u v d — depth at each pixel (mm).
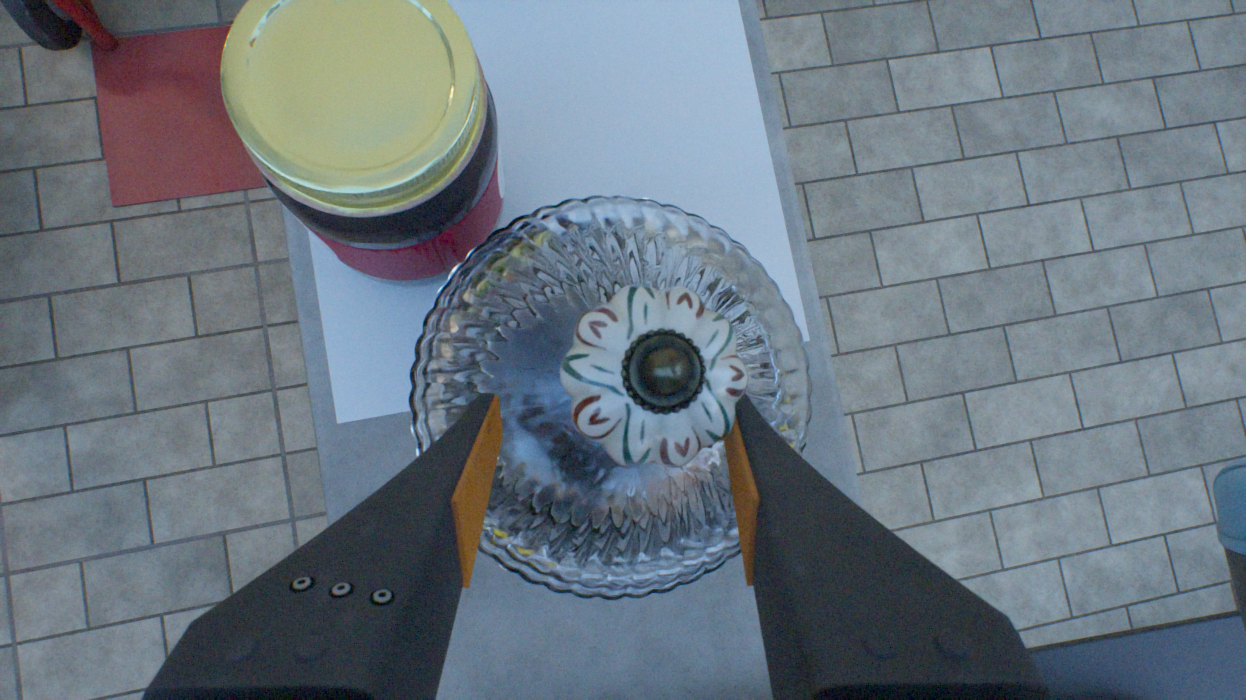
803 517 131
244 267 1223
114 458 1168
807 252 376
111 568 1151
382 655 105
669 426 153
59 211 1201
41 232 1194
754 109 378
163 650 1146
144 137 1221
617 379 152
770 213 373
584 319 158
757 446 156
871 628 106
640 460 156
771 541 128
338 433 341
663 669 345
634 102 372
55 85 1222
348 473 339
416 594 118
